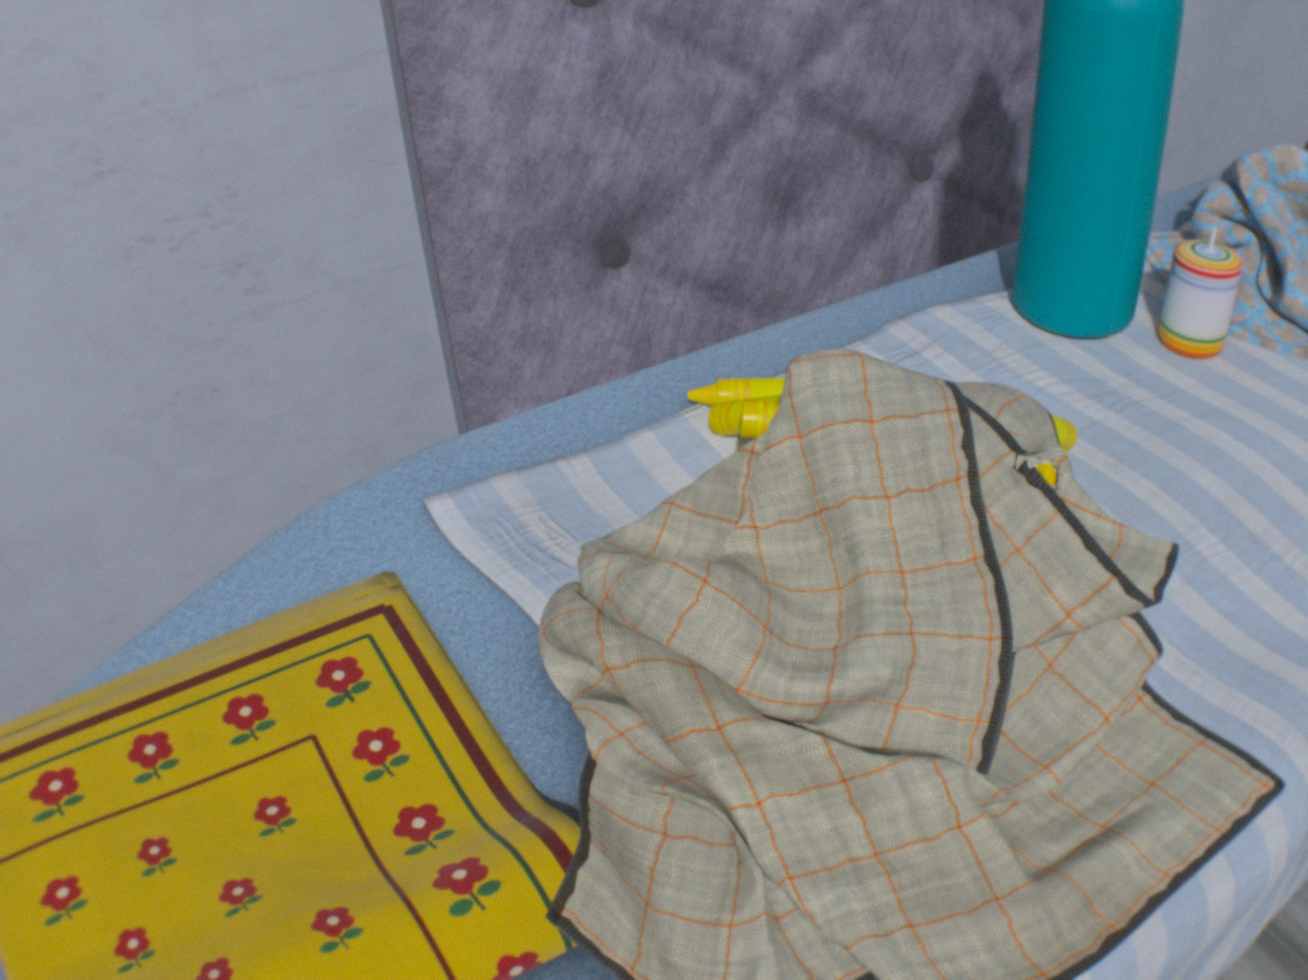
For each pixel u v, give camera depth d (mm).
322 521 531
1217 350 624
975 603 428
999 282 696
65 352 887
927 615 430
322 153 919
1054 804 400
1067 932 350
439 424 1132
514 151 800
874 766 378
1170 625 469
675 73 839
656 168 864
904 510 451
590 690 438
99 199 838
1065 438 534
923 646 421
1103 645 420
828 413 461
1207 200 690
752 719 386
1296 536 511
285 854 383
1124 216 589
